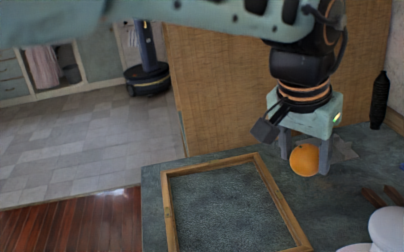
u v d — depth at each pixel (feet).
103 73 13.011
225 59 2.903
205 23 0.647
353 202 2.384
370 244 1.552
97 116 10.970
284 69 1.200
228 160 2.971
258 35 0.801
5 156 9.375
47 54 12.364
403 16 2.888
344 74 3.170
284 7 0.881
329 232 2.176
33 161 8.927
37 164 8.763
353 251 1.518
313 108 1.246
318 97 1.236
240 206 2.519
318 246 2.090
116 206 6.902
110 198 7.156
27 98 13.006
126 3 0.496
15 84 12.567
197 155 3.342
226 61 2.913
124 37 12.417
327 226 2.224
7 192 7.781
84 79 12.950
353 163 2.781
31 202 7.334
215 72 2.946
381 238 1.109
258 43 2.879
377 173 2.624
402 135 3.027
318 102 1.239
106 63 12.839
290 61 1.174
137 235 6.111
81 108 11.754
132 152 8.712
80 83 13.302
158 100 11.466
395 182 2.500
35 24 0.422
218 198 2.631
